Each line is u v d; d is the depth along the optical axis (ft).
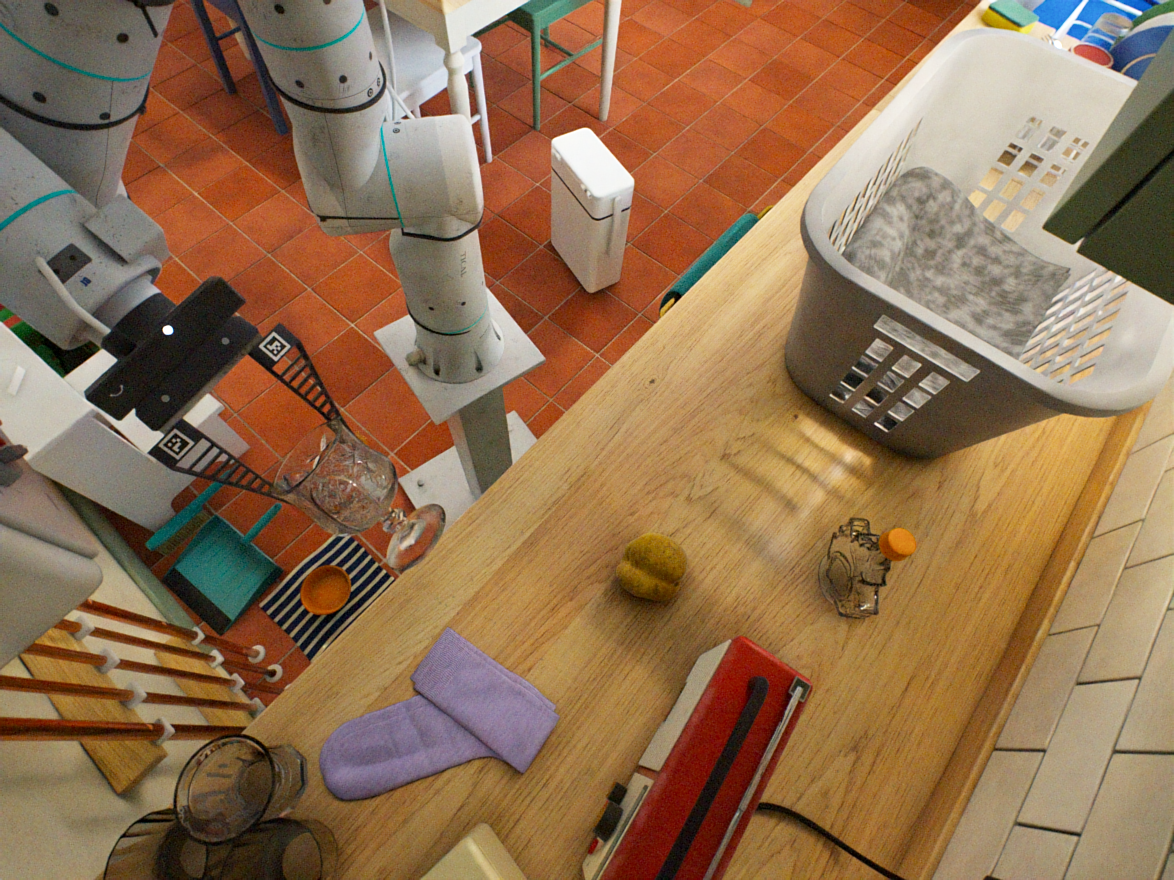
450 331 3.038
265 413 6.003
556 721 2.126
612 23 7.020
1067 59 2.618
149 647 3.366
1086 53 3.526
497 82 8.496
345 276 6.821
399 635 2.268
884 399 2.444
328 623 5.115
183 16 8.976
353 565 5.344
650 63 8.829
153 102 8.063
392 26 6.515
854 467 2.654
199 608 5.128
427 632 2.276
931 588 2.422
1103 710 1.695
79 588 1.543
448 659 2.222
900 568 2.455
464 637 2.273
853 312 2.162
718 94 8.558
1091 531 2.382
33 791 2.186
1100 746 1.616
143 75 1.499
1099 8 5.204
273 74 1.828
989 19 4.282
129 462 4.753
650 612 2.341
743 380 2.838
